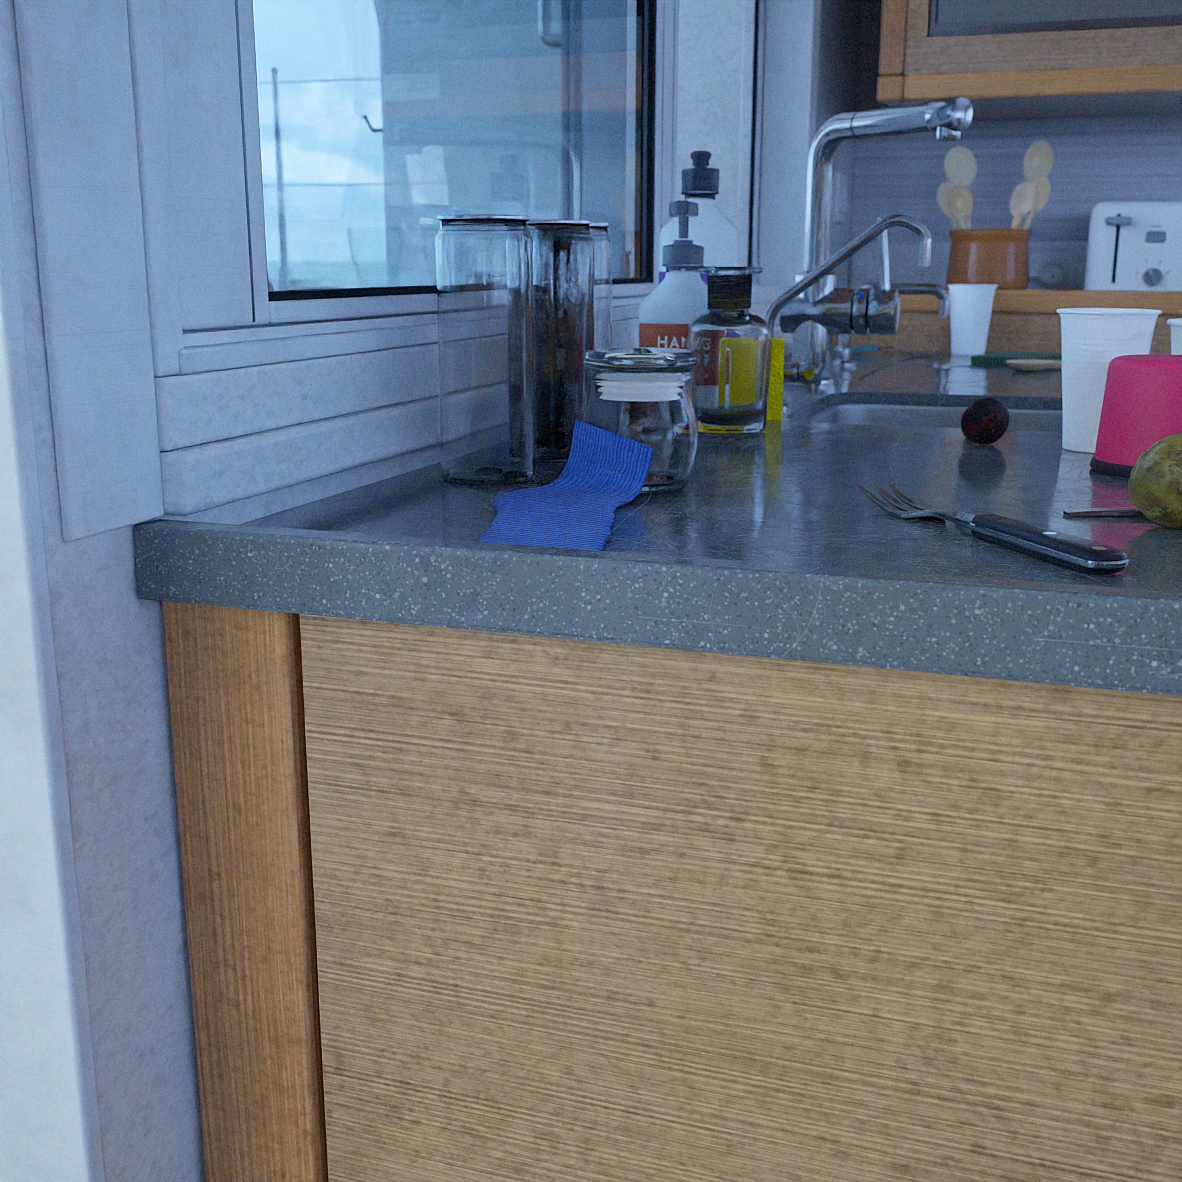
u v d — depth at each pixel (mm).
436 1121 671
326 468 762
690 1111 623
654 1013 618
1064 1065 561
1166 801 524
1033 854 546
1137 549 656
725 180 2107
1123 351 958
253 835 664
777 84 1985
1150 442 860
